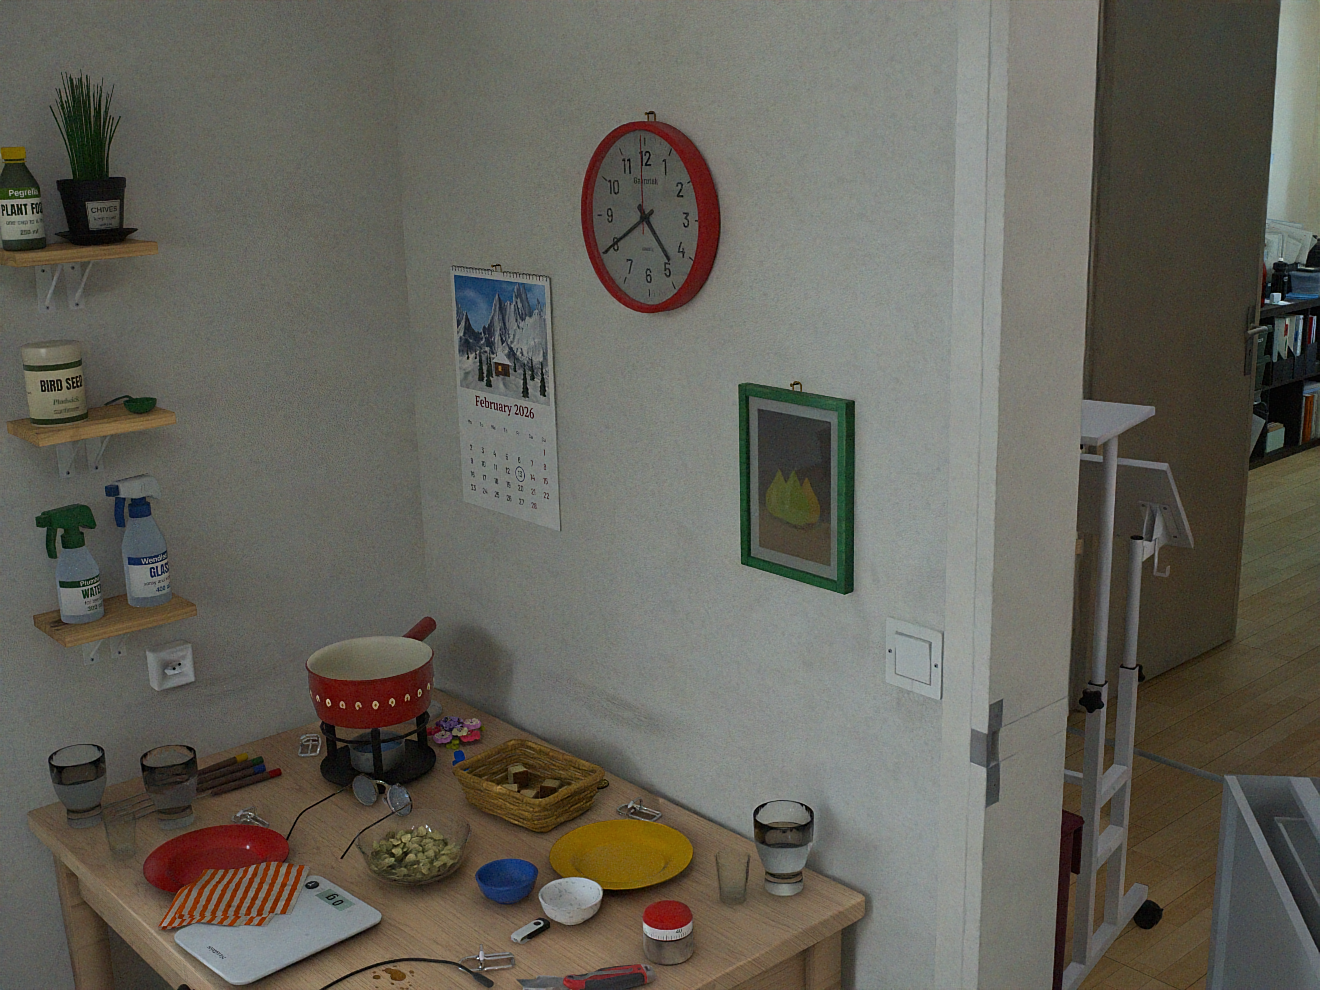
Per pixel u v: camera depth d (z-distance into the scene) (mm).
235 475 2447
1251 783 2219
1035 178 1660
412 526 2693
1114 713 4419
